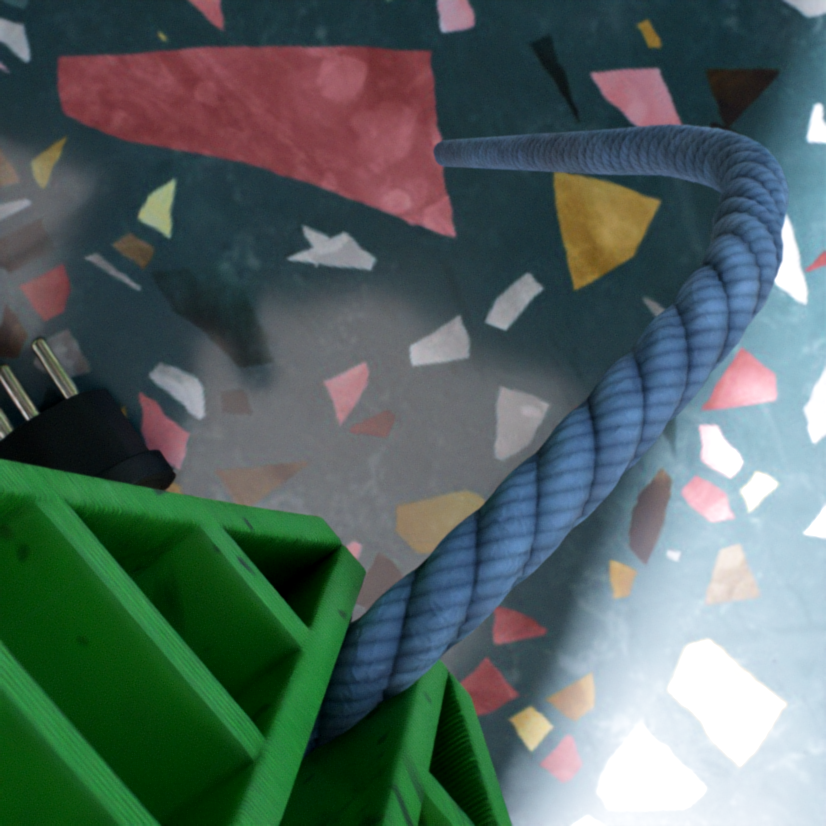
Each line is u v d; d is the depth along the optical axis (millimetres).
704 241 528
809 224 530
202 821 89
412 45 517
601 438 119
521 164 279
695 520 536
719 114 525
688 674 540
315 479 527
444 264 523
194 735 92
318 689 103
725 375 532
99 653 91
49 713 78
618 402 120
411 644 114
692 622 539
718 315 125
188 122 514
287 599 119
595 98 522
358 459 527
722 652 540
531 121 521
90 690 92
